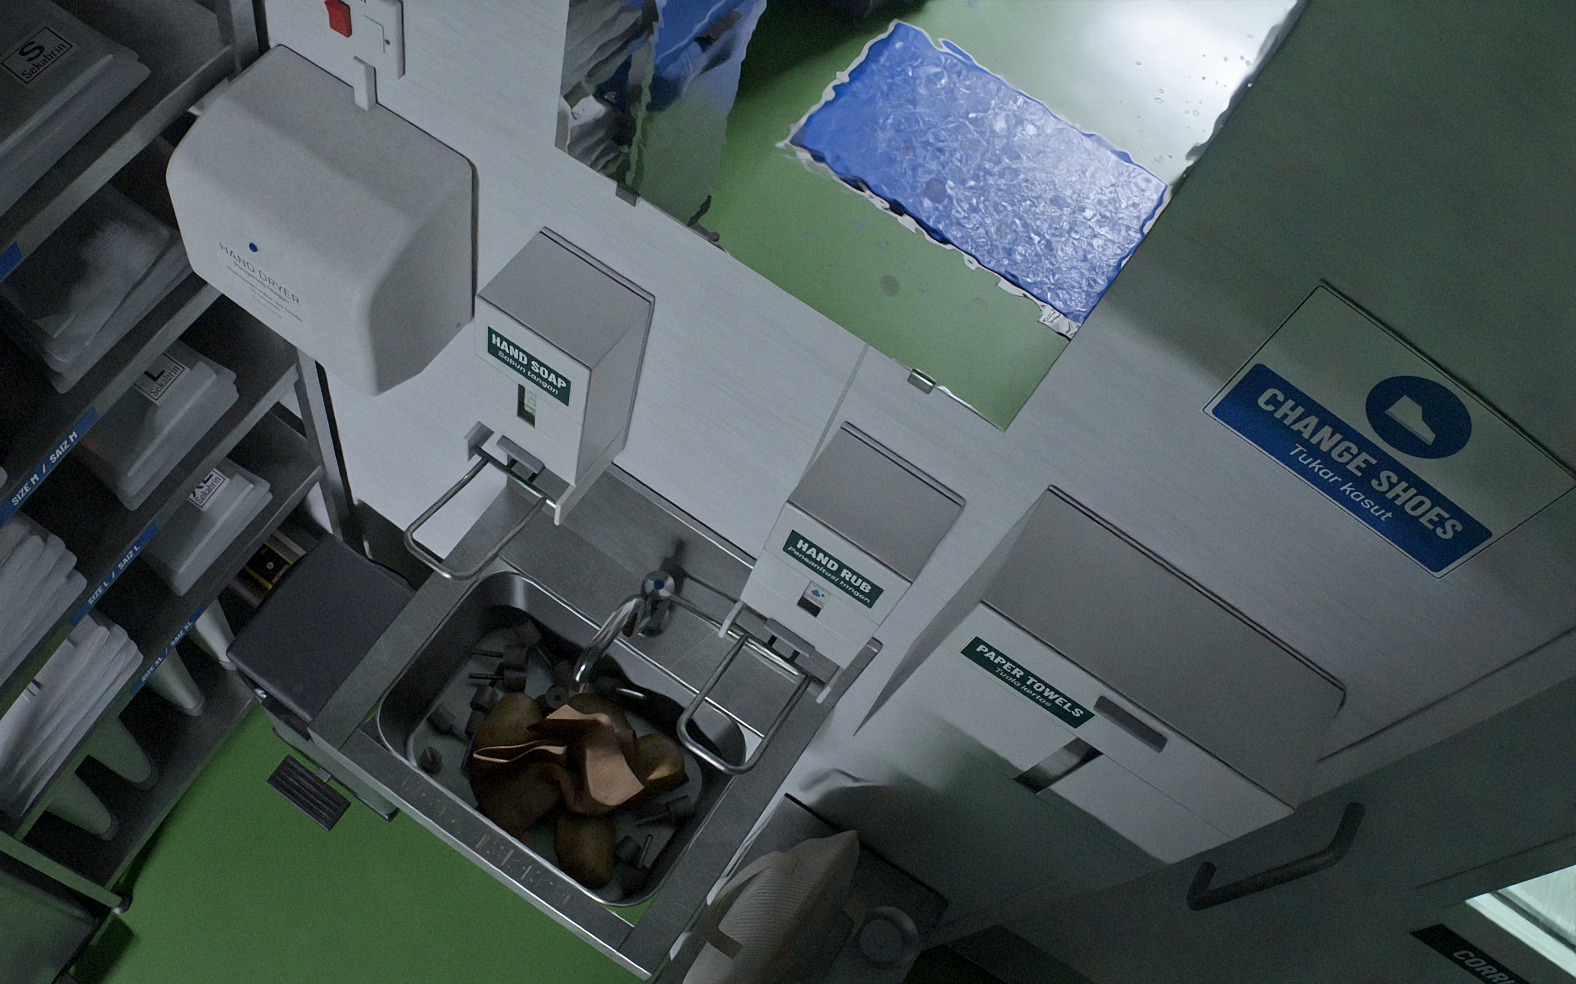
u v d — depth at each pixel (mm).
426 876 2127
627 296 1060
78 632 1501
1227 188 672
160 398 1433
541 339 1028
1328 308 689
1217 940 1586
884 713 1142
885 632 1300
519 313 1034
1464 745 1000
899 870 1862
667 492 1330
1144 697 904
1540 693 898
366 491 1894
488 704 1522
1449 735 906
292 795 2068
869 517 1018
